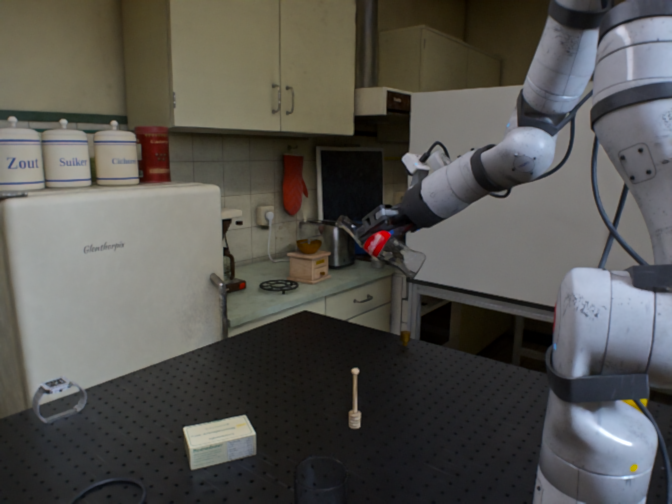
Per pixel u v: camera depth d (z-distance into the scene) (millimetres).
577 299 375
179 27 1491
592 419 383
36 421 837
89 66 1578
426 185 750
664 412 887
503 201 1592
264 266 2205
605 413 394
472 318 3085
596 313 365
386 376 1041
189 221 1297
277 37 1808
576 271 397
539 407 912
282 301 1690
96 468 716
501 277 1638
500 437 814
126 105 1695
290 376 1036
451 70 2899
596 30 507
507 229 1598
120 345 1190
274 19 1783
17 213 968
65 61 1517
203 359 1114
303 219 2501
